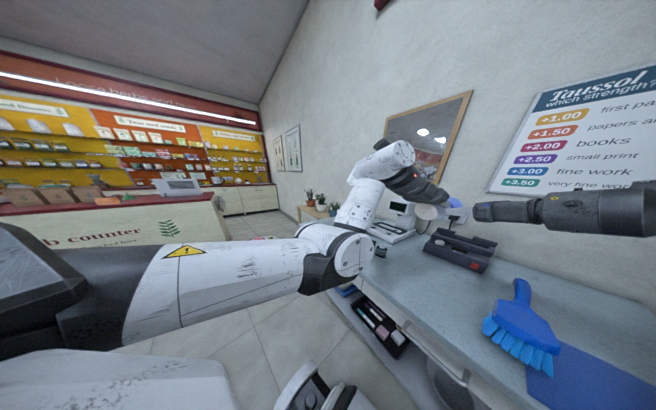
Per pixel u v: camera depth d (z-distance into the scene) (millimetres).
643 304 378
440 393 489
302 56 1311
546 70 408
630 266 380
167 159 2375
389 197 925
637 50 319
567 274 460
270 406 592
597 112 363
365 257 194
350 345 808
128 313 82
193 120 2394
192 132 2423
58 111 1722
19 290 59
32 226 905
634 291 383
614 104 346
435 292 398
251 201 3012
